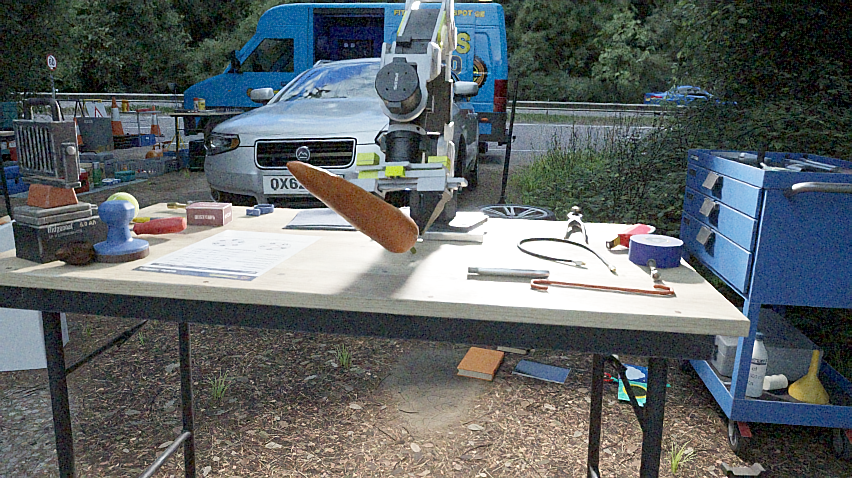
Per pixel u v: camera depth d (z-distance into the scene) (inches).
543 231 49.51
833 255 65.14
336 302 32.85
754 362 73.11
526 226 51.30
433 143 46.23
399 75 31.90
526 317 31.60
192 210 48.51
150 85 1392.44
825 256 65.28
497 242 45.40
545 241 46.05
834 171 71.56
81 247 36.41
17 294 35.80
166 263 37.82
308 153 143.18
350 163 142.13
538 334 31.94
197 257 39.36
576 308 31.41
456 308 32.00
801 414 69.83
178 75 1409.94
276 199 157.13
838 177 63.19
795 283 66.41
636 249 40.09
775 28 168.55
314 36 382.44
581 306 31.73
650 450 34.01
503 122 373.41
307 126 148.01
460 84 194.67
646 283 35.97
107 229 40.81
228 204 49.94
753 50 175.02
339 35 418.54
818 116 129.82
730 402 71.29
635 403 38.65
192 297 33.98
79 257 36.53
